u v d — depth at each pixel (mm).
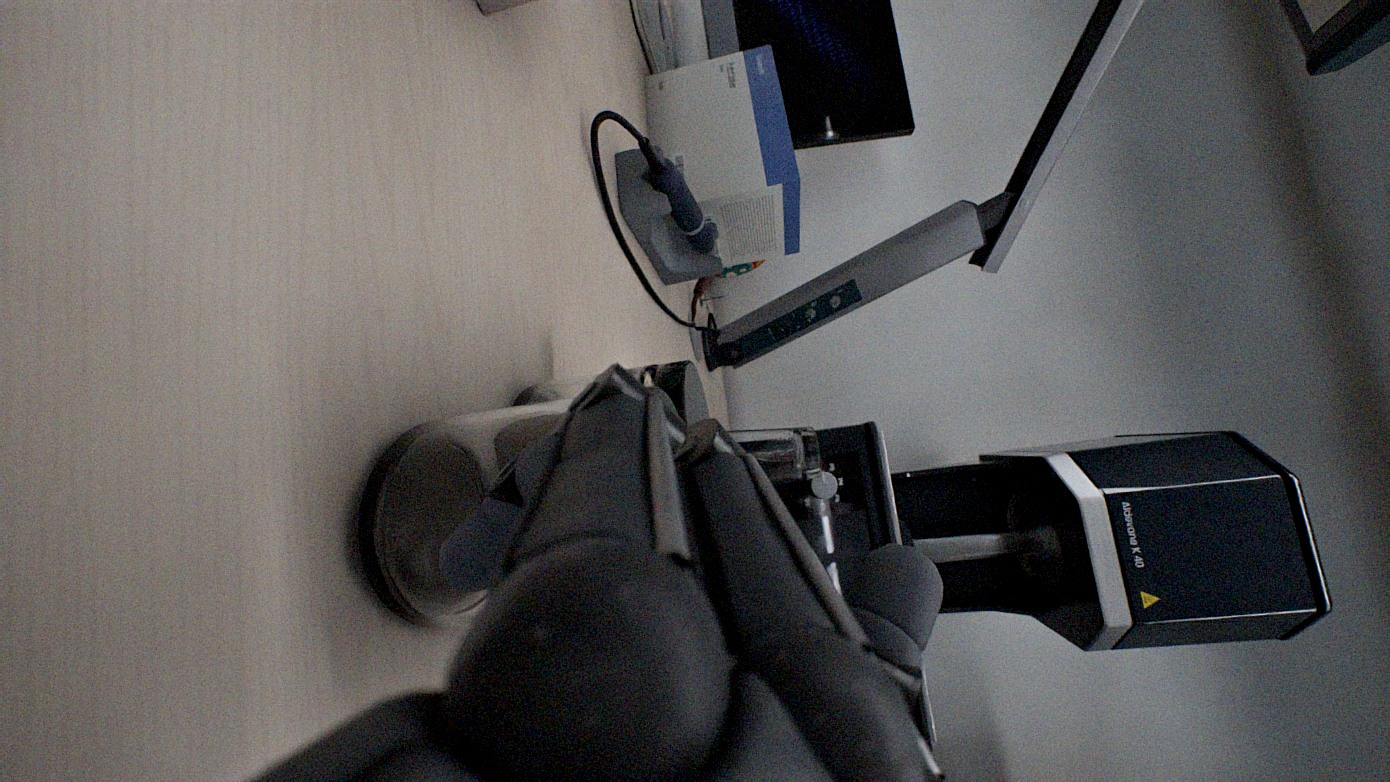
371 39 133
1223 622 481
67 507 64
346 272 113
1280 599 468
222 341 85
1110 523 498
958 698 904
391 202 131
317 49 115
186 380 79
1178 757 840
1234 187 901
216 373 83
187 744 72
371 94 130
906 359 971
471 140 176
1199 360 886
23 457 61
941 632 918
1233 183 902
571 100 297
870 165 1016
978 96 992
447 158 160
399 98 141
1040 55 979
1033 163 612
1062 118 573
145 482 72
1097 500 501
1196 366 886
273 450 91
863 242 1005
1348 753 802
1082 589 522
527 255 207
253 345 90
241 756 79
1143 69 944
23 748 57
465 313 157
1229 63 920
